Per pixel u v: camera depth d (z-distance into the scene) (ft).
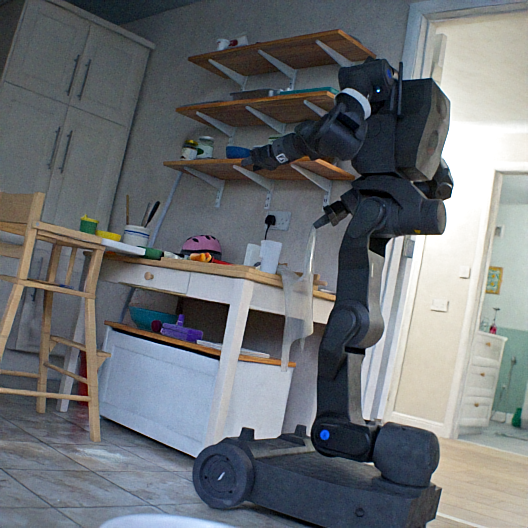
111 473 7.245
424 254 17.651
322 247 9.980
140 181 13.319
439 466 11.835
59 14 12.370
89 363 8.641
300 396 9.726
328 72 10.553
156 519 4.620
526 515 8.714
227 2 12.644
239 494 6.606
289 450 7.462
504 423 22.997
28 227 8.010
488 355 17.888
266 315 10.451
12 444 7.421
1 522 4.922
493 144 16.857
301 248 10.242
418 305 17.485
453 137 17.689
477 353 17.409
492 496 9.759
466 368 16.403
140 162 13.450
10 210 8.508
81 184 13.159
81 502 5.965
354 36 9.554
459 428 17.427
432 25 9.656
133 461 8.029
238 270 8.097
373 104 7.070
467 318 16.431
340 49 9.811
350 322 7.010
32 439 7.905
